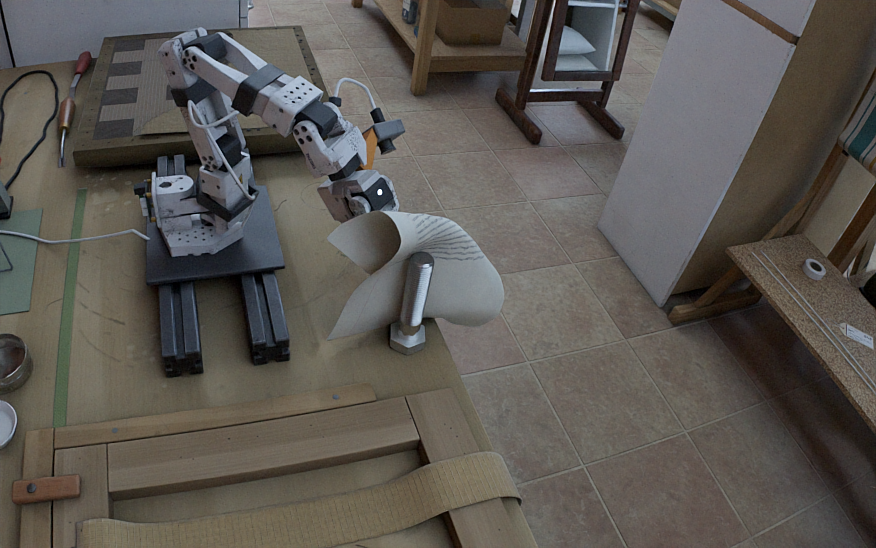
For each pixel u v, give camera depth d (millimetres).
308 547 503
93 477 504
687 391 1464
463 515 520
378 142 623
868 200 1387
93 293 697
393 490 550
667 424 1383
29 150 902
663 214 1626
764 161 1377
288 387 632
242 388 624
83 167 880
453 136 2269
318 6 3162
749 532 1167
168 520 506
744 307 1722
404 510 534
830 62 1207
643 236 1722
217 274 682
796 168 1443
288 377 642
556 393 1432
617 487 1247
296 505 533
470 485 541
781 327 1670
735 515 1199
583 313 1644
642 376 1492
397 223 543
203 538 497
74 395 589
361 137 595
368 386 620
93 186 848
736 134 1332
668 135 1565
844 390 1125
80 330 653
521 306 1642
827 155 1451
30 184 838
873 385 1130
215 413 576
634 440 1343
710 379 1499
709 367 1530
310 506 533
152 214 746
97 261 737
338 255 792
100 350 637
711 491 1246
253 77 555
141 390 606
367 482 559
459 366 1470
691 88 1454
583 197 2062
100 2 1121
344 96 2419
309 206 861
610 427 1368
